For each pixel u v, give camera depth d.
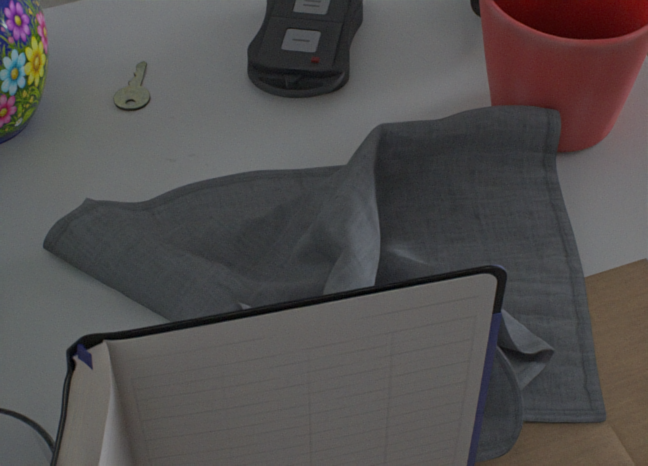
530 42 0.642
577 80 0.653
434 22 0.802
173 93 0.752
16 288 0.639
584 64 0.642
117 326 0.620
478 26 0.799
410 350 0.379
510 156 0.679
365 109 0.740
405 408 0.403
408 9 0.812
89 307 0.629
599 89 0.661
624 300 0.625
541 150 0.680
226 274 0.609
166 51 0.782
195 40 0.790
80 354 0.339
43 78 0.702
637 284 0.633
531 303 0.622
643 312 0.619
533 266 0.643
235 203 0.681
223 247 0.645
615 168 0.701
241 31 0.796
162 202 0.682
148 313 0.626
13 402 0.587
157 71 0.767
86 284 0.641
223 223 0.648
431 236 0.662
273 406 0.384
